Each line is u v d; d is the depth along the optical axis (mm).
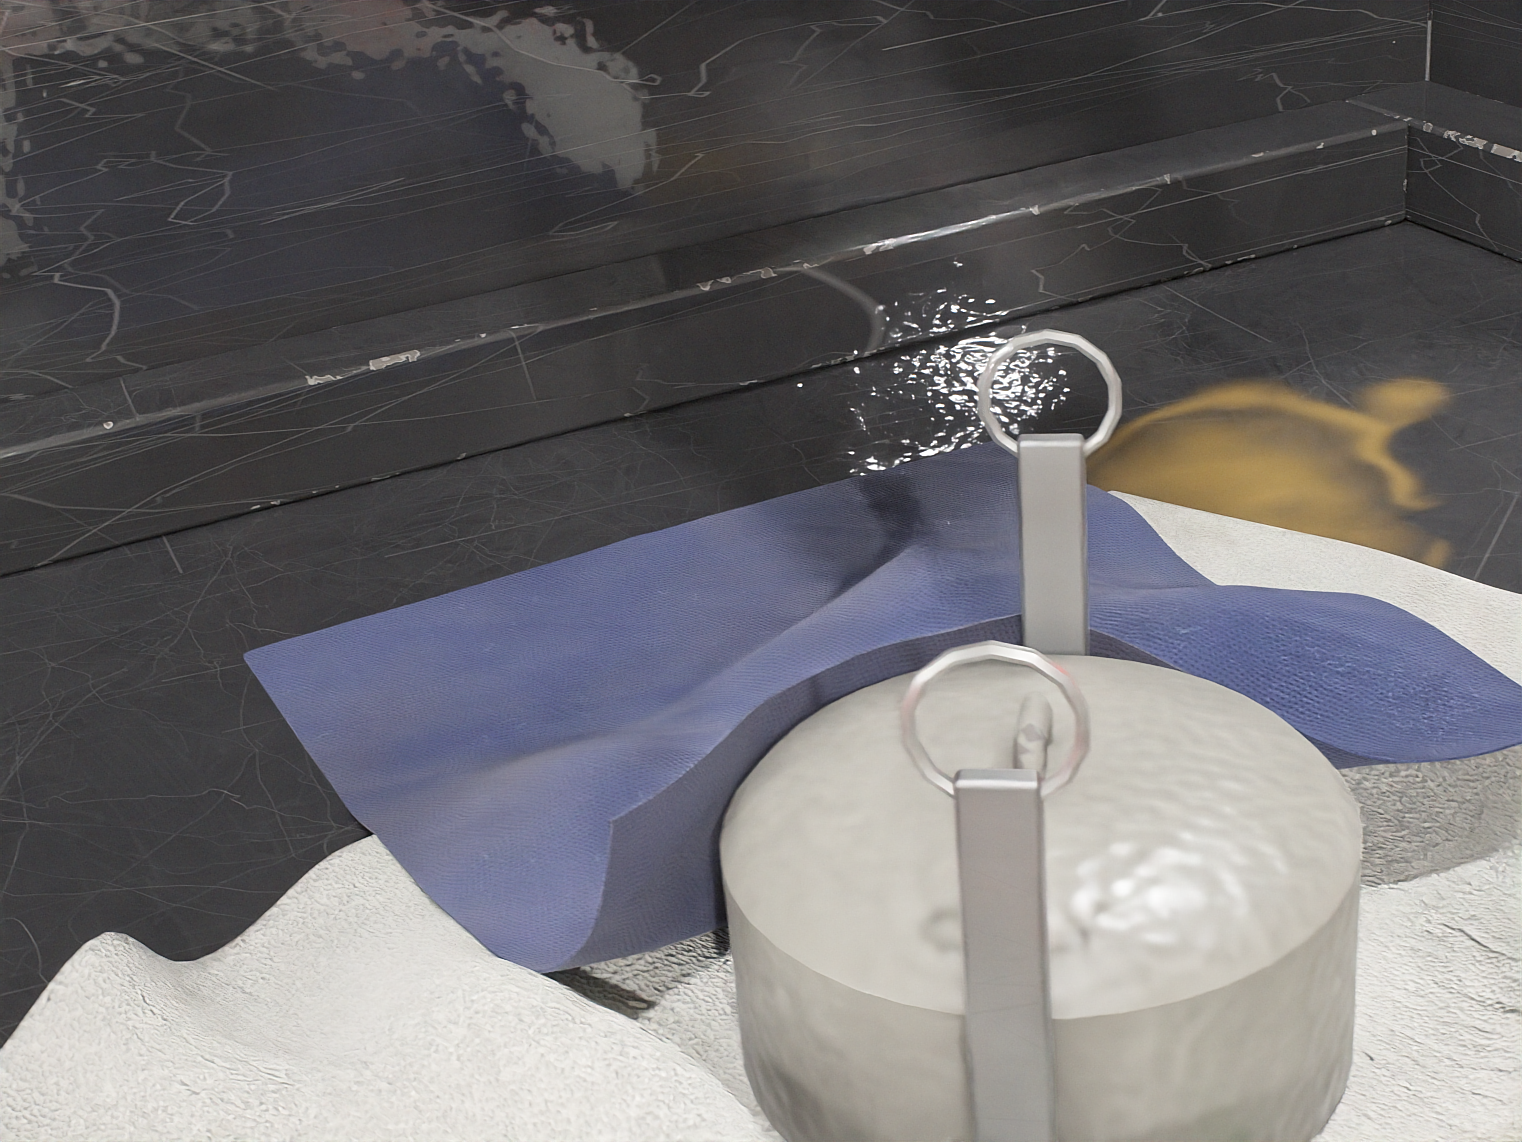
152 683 733
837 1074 479
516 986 519
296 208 862
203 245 852
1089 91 993
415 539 815
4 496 804
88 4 802
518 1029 510
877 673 567
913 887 476
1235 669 625
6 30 794
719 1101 480
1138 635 636
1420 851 588
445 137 876
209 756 688
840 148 951
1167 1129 465
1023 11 964
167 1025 534
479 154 885
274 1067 516
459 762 666
